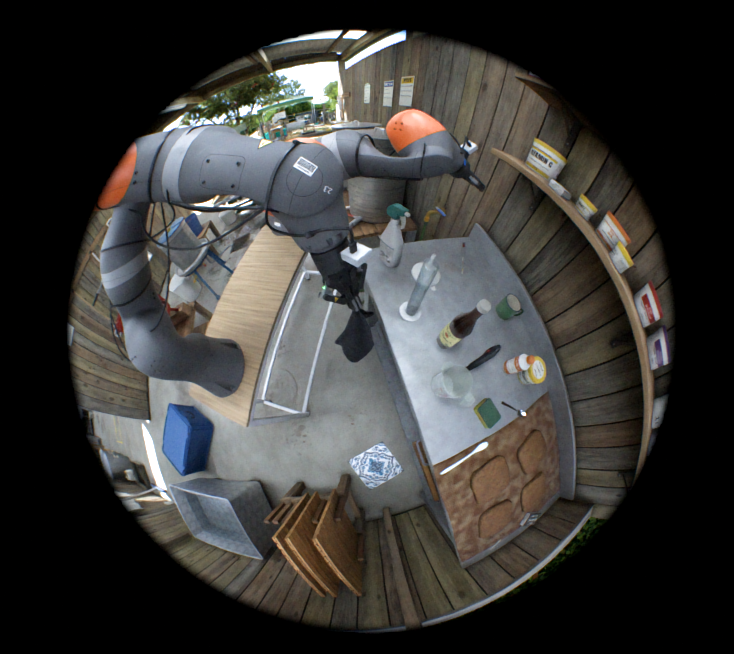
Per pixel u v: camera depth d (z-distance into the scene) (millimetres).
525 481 414
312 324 1554
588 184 153
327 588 204
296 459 1148
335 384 1382
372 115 1078
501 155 294
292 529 399
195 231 1430
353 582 256
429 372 590
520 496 387
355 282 385
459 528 364
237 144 99
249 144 105
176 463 700
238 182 131
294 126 4756
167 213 1537
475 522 367
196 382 409
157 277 1571
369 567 421
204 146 79
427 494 928
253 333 641
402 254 768
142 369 193
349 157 273
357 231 1298
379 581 297
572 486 279
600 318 294
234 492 666
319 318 1575
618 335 219
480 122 369
